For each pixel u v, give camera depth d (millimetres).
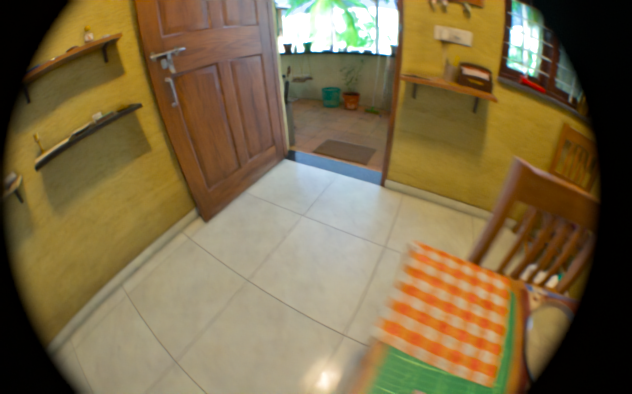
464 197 1367
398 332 258
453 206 1450
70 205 760
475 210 1349
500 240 1162
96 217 913
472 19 736
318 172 1970
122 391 578
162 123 1151
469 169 1243
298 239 1381
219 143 1442
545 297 219
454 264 331
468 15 735
